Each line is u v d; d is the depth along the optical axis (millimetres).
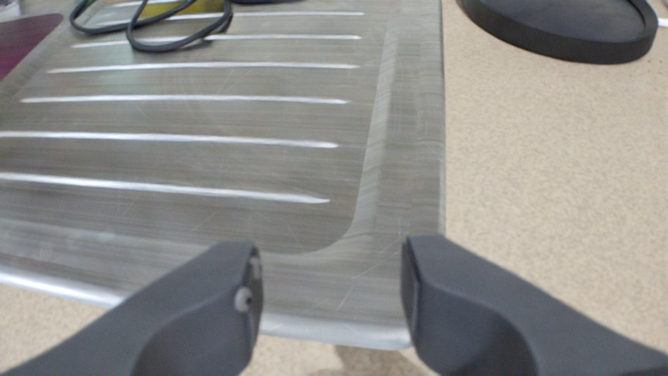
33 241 240
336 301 207
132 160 291
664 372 59
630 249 216
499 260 219
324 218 248
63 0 506
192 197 265
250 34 389
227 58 369
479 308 83
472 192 249
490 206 242
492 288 87
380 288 210
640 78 319
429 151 267
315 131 298
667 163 255
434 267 96
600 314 194
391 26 383
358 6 419
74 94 350
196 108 324
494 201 244
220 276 94
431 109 293
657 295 196
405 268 108
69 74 380
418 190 248
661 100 299
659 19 367
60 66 394
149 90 346
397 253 223
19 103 357
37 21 499
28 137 321
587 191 244
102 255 231
